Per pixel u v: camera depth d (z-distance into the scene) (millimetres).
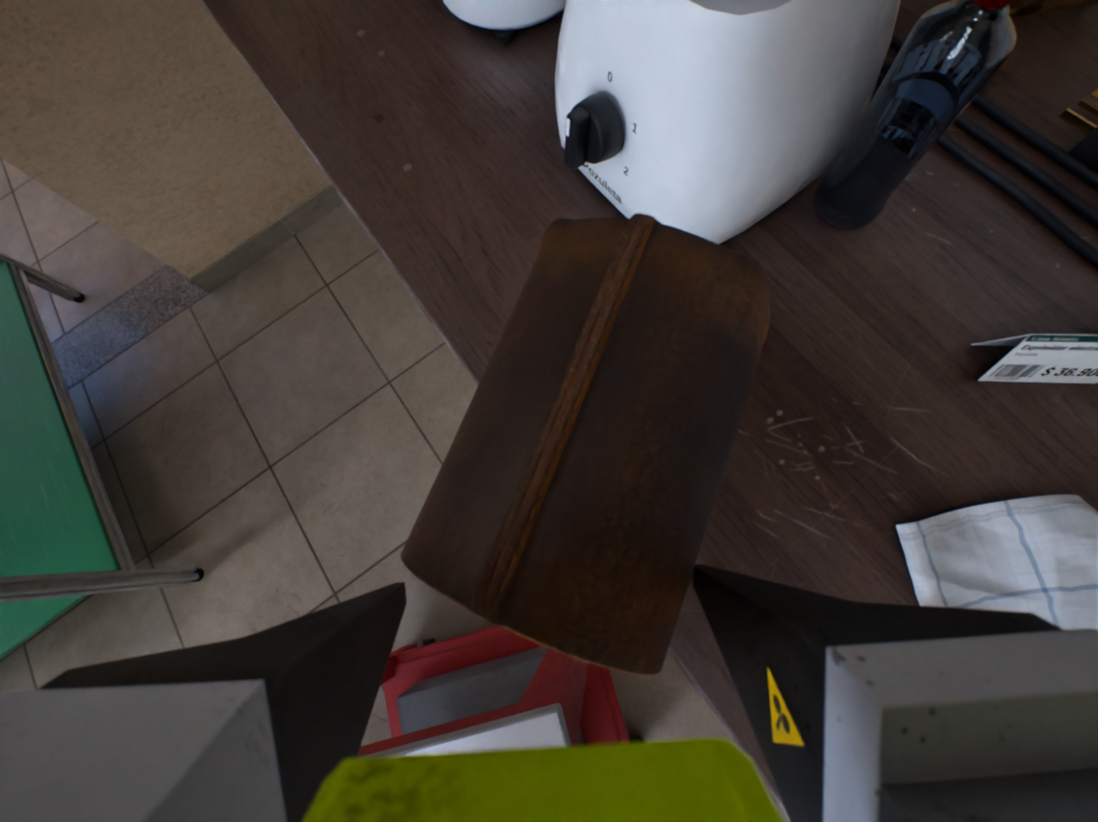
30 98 922
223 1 448
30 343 1234
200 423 1363
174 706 60
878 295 287
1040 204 284
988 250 286
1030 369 253
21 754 54
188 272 1400
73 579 935
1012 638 63
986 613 73
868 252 296
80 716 59
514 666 791
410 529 1201
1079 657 58
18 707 62
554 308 118
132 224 1209
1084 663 57
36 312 1310
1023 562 232
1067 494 244
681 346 110
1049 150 295
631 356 108
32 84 908
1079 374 252
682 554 109
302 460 1291
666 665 1045
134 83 999
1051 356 243
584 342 102
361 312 1400
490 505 103
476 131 362
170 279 1527
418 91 382
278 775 66
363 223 351
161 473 1334
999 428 258
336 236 1491
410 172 359
